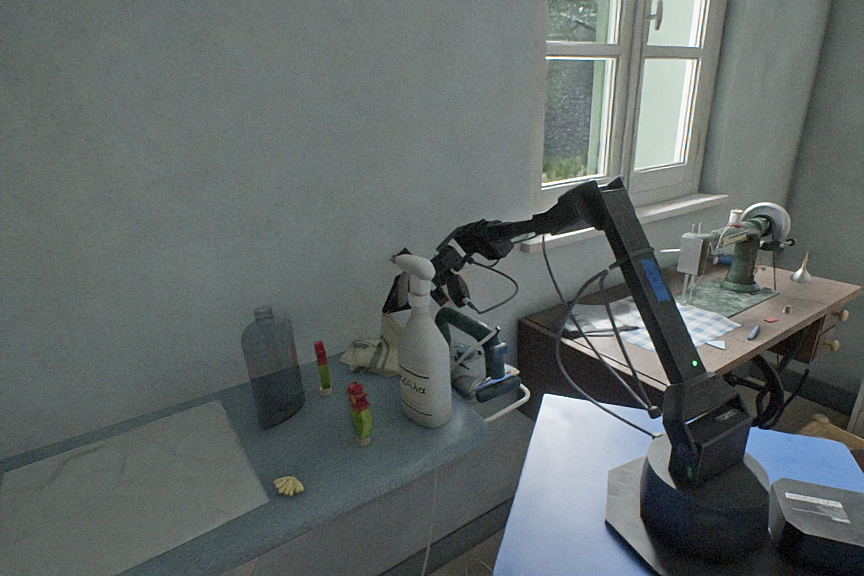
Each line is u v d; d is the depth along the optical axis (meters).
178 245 0.798
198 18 0.724
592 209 0.569
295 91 0.828
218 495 0.601
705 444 0.483
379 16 0.870
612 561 0.516
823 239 1.924
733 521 0.480
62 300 0.733
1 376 0.718
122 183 0.731
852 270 1.867
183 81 0.736
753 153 1.739
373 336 1.064
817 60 1.799
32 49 0.635
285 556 1.106
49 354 0.743
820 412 2.021
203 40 0.735
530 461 0.668
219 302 0.861
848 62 1.732
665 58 1.432
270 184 0.850
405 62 0.922
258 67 0.787
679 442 0.497
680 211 1.526
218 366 0.893
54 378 0.756
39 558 0.527
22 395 0.740
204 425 0.743
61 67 0.656
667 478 0.518
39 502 0.607
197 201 0.795
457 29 0.961
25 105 0.647
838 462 0.636
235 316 0.884
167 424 0.751
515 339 1.324
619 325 1.195
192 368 0.869
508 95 1.075
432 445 0.672
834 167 1.839
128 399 0.825
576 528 0.559
